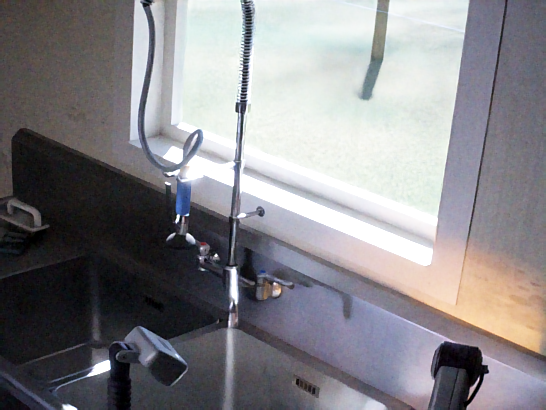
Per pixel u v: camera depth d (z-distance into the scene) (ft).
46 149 10.347
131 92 9.333
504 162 6.790
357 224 8.012
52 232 10.253
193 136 7.616
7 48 10.654
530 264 6.842
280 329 8.499
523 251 6.857
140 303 9.555
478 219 7.053
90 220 10.038
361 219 8.110
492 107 6.748
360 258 7.890
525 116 6.589
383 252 7.712
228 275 8.052
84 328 10.124
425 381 7.528
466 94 6.846
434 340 7.372
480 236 7.076
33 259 9.656
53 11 9.915
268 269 8.417
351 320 7.905
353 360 7.997
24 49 10.431
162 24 9.284
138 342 5.127
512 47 6.524
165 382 5.086
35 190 10.615
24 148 10.566
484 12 6.582
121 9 9.149
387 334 7.679
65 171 10.133
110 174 9.726
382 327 7.697
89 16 9.530
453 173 7.084
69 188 10.157
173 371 5.076
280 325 8.487
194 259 9.055
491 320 7.184
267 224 8.519
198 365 8.621
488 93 6.722
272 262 8.363
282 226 8.401
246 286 8.403
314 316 8.179
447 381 4.961
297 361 8.247
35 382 7.670
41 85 10.368
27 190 10.728
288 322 8.410
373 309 7.716
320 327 8.163
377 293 7.743
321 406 8.177
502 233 6.942
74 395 7.790
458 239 7.194
